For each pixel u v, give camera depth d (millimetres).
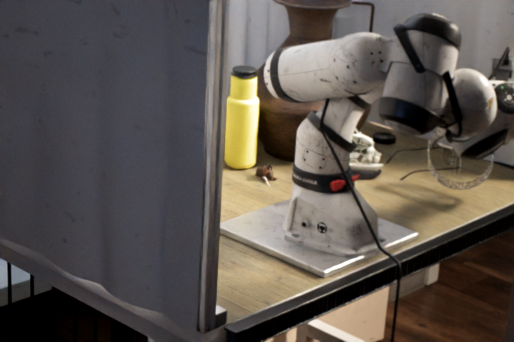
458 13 3111
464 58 3139
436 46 2222
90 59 2349
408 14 3240
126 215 2365
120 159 2339
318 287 2496
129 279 2404
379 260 2605
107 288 2471
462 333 4105
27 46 2487
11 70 2538
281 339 3806
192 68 2141
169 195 2285
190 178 2212
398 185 2984
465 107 2263
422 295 4362
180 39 2151
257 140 3264
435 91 2227
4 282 3907
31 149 2561
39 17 2431
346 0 3049
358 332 3977
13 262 2745
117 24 2258
